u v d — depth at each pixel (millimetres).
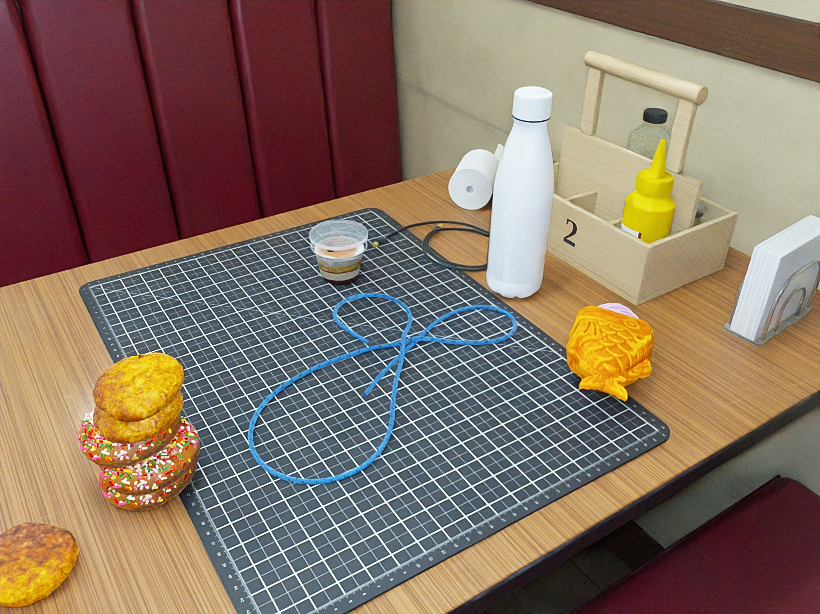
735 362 852
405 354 853
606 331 777
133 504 648
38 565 590
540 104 824
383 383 810
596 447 731
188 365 833
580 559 1524
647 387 814
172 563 620
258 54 1459
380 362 840
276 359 843
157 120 1412
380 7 1563
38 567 589
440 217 1146
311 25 1496
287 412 770
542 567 637
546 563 638
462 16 1438
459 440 738
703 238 959
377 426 753
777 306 878
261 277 989
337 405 779
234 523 650
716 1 981
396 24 1635
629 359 762
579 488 692
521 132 847
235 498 674
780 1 917
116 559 623
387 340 875
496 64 1396
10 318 912
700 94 871
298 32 1486
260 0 1423
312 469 704
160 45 1355
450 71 1522
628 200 932
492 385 808
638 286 933
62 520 656
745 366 846
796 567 949
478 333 888
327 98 1584
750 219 1043
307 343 869
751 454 1165
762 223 1029
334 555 623
